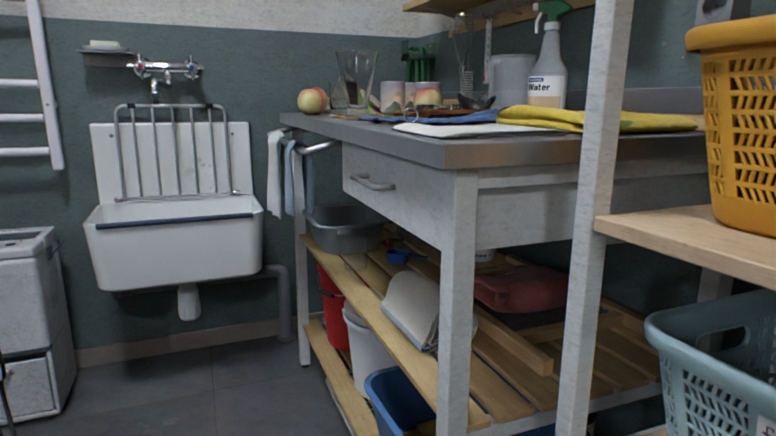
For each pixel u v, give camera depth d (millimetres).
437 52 1838
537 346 927
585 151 572
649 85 1007
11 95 1552
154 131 1677
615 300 1135
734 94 479
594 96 553
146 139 1686
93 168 1675
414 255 1361
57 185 1648
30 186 1622
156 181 1726
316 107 1364
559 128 738
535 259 1395
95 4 1579
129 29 1626
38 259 1408
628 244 1088
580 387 627
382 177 852
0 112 1551
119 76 1644
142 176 1706
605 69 536
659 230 508
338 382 1397
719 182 514
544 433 1062
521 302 1000
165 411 1545
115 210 1686
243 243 1549
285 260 1988
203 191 1789
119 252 1425
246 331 1984
